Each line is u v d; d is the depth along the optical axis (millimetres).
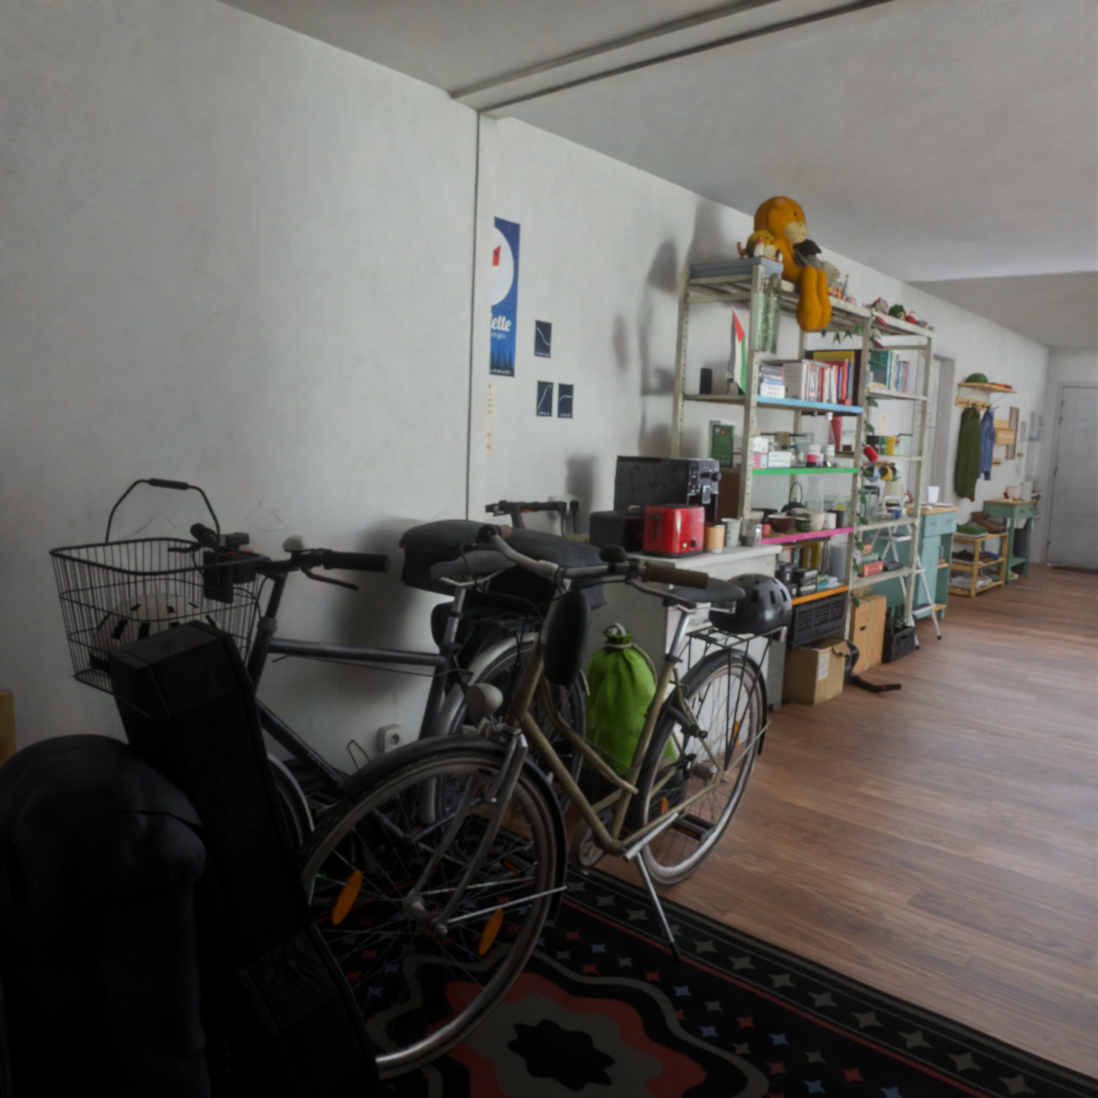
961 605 7357
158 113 2116
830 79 2886
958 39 2534
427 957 2185
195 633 1079
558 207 3640
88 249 2035
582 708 2784
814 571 4510
